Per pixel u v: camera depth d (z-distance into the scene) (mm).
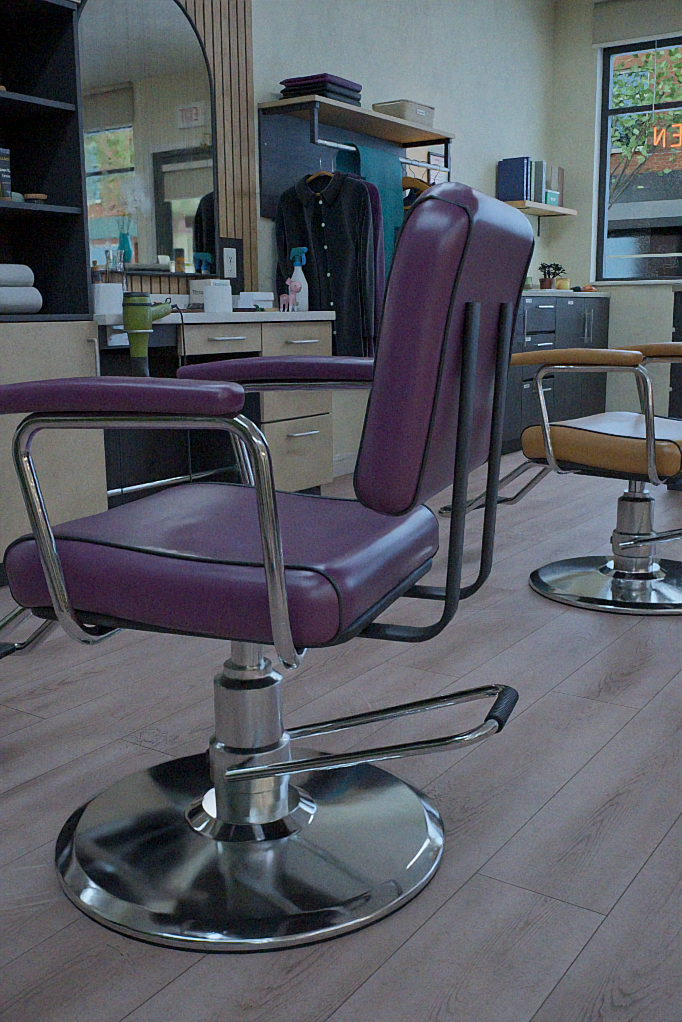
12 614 1534
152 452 3955
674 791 1721
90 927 1355
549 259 6889
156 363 3923
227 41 4055
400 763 1840
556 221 6817
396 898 1381
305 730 1595
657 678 2247
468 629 2607
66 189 3145
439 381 1142
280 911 1334
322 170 4677
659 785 1743
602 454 2711
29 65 3147
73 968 1270
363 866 1435
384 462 1152
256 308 3888
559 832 1591
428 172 5468
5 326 2906
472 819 1635
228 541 1432
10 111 3060
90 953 1300
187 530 1468
